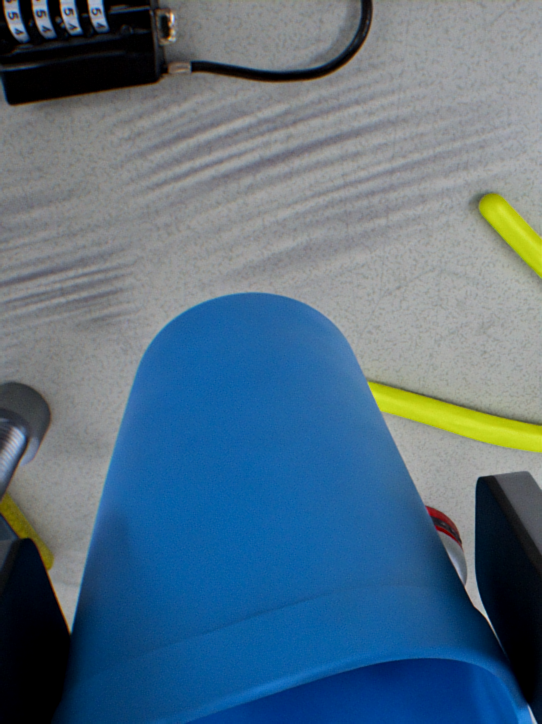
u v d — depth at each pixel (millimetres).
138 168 228
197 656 73
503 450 351
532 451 356
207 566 84
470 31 229
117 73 194
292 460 97
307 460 98
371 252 274
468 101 245
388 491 100
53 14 177
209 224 249
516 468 360
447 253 282
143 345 271
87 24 182
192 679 71
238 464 97
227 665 72
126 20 185
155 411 111
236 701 70
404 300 290
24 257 234
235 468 96
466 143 255
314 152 243
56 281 244
